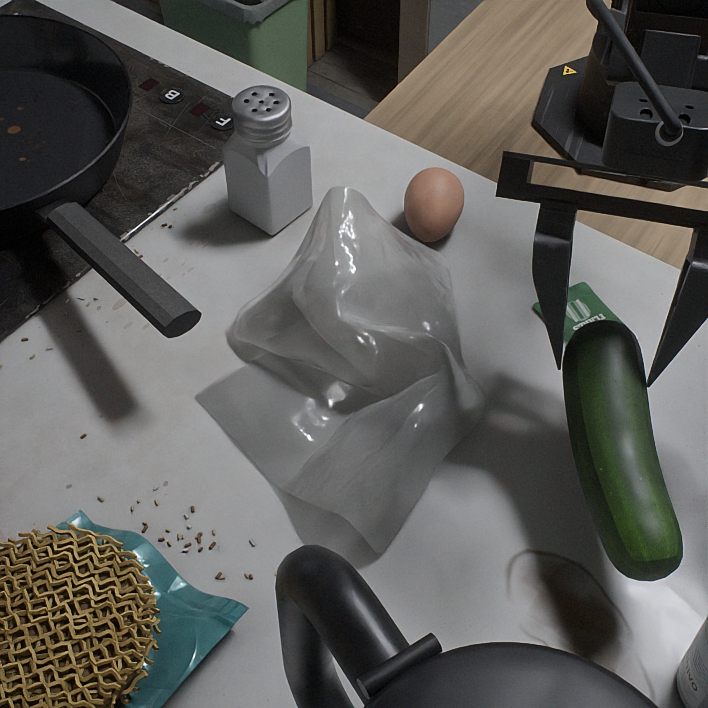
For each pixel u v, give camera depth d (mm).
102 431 651
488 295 721
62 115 832
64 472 632
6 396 669
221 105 847
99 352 691
